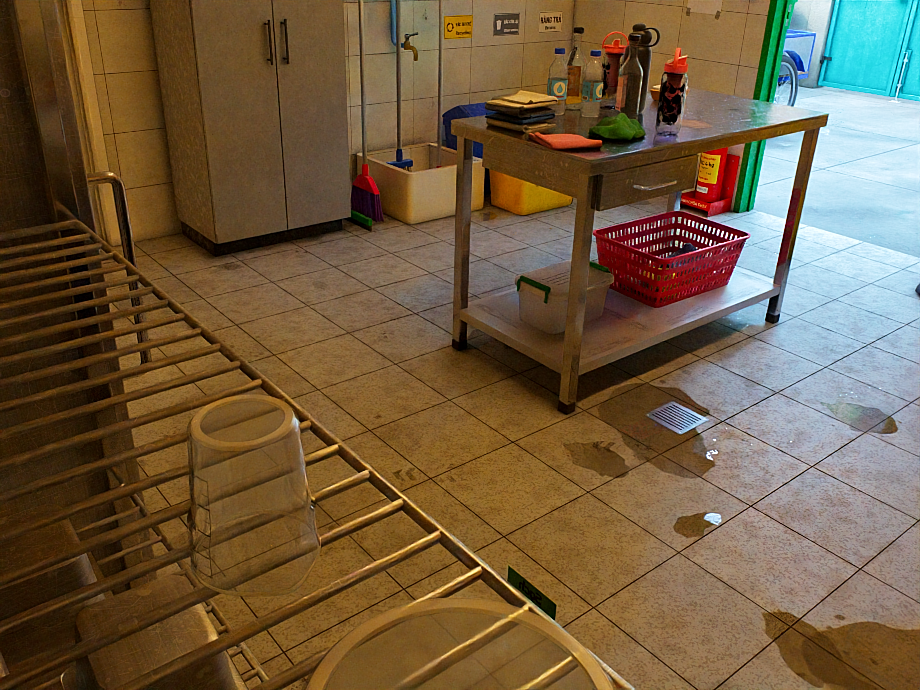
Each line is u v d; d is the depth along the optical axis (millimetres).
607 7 4823
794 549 2026
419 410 2563
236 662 1669
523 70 4942
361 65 3944
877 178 5244
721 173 4392
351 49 4178
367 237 3981
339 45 3625
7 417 1128
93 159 3650
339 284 3448
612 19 4817
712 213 4430
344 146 3825
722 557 1993
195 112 3413
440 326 3110
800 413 2610
